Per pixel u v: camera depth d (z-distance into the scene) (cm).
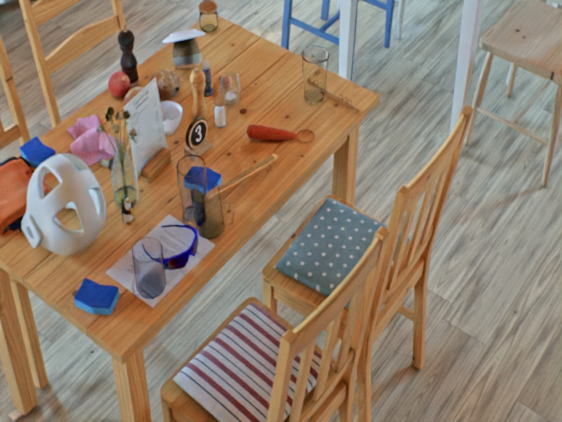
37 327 320.1
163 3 472.0
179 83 284.0
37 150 260.4
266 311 262.7
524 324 321.6
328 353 215.3
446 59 436.8
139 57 437.4
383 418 293.9
